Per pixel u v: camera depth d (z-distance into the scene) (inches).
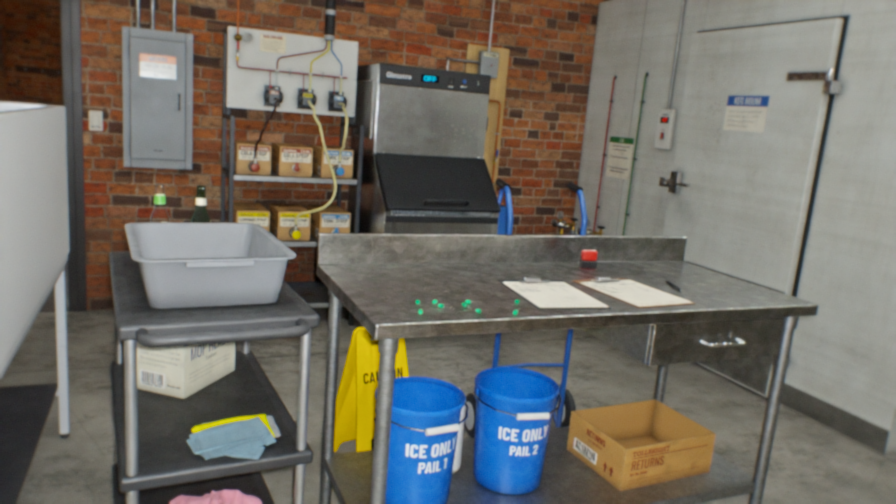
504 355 164.60
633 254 105.37
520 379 91.75
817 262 140.42
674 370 163.88
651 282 92.12
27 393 103.70
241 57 162.34
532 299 77.56
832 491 112.39
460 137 174.97
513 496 85.00
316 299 176.22
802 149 140.76
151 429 71.89
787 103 144.04
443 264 92.68
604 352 172.86
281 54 165.64
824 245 138.94
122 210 170.40
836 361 136.60
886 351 127.30
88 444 107.95
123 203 170.14
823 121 138.07
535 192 214.61
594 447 92.87
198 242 81.81
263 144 164.39
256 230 82.18
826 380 138.64
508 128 206.26
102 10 159.62
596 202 210.05
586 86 213.46
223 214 177.42
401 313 68.52
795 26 142.18
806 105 139.87
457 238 93.23
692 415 138.35
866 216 130.76
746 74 153.92
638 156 191.87
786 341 88.77
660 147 181.84
